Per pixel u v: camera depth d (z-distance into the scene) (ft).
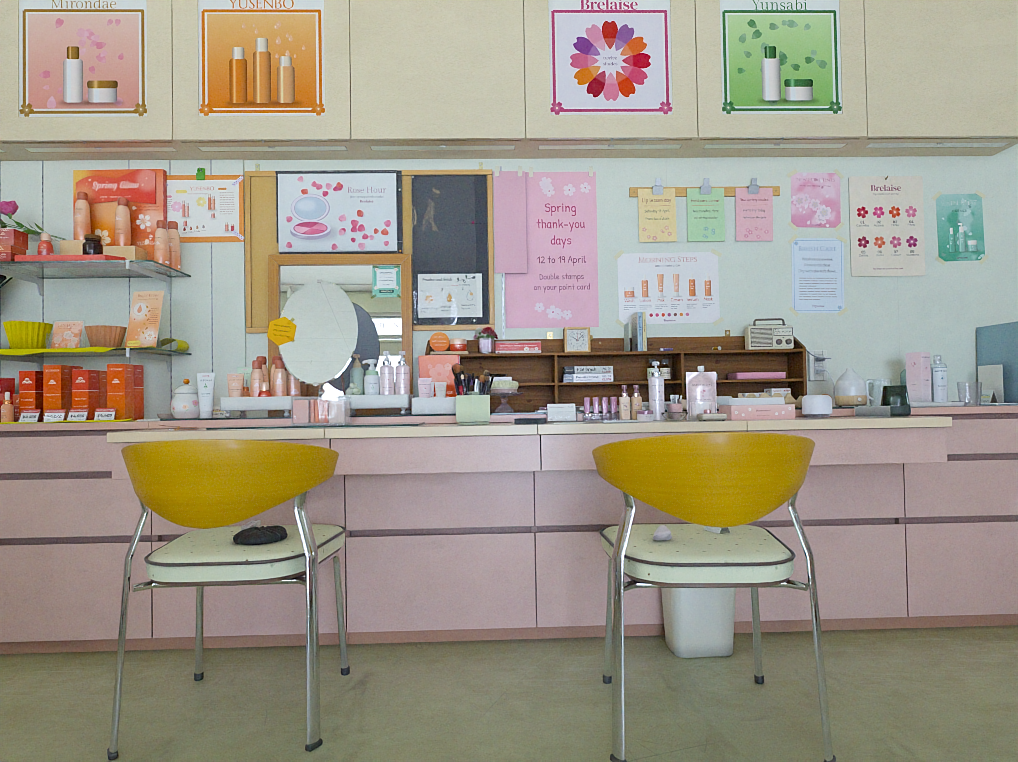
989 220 8.482
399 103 7.608
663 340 8.250
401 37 7.625
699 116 7.713
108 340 7.303
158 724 5.337
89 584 6.890
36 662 6.684
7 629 6.854
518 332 8.261
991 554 7.196
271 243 8.157
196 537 5.683
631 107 7.708
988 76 7.834
